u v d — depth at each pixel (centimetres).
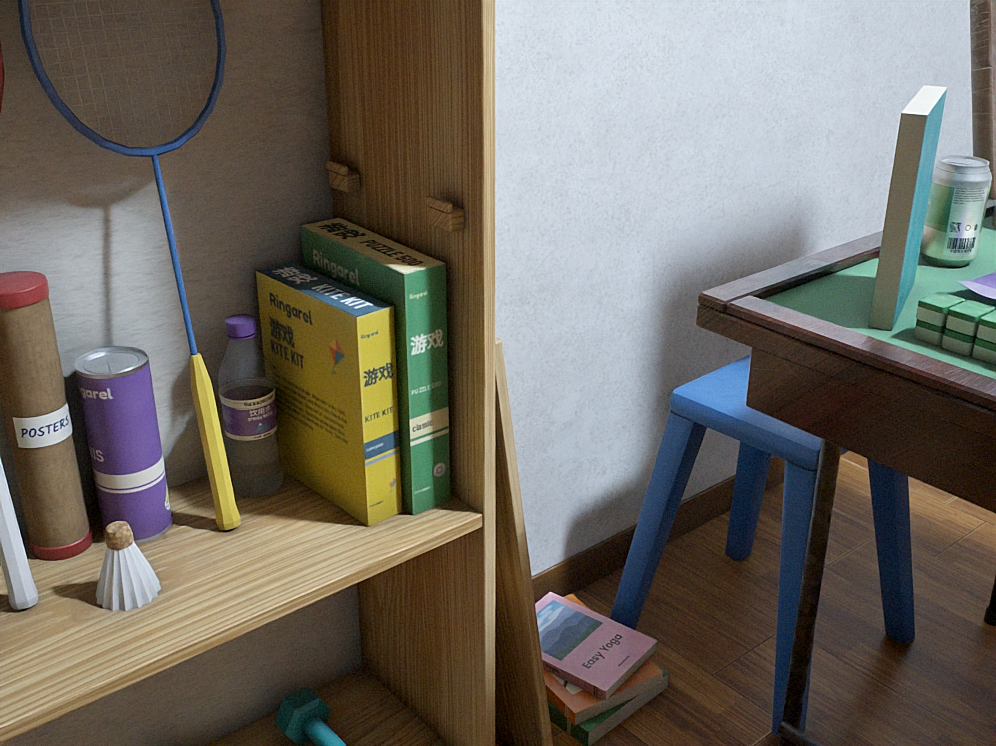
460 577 136.7
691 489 212.7
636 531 179.9
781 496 228.4
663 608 193.8
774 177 197.3
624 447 194.4
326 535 124.5
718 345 202.9
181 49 117.4
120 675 103.1
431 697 151.5
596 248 172.9
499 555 140.7
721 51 176.9
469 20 106.8
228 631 109.8
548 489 184.5
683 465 171.6
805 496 155.1
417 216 122.7
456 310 121.8
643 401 193.6
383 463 124.5
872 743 164.0
